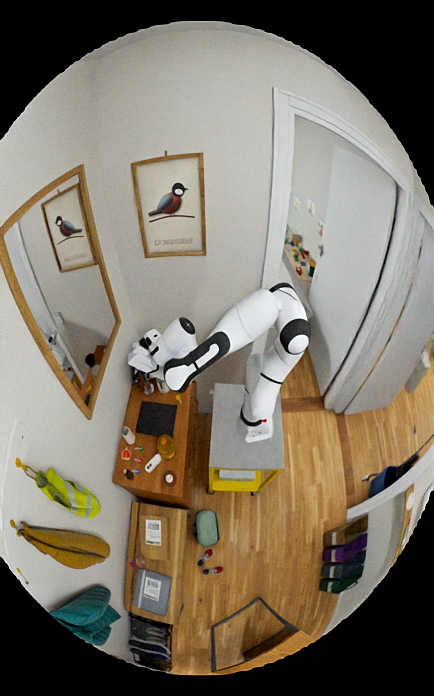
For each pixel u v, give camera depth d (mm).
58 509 497
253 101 510
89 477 756
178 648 653
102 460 894
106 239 905
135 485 949
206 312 1278
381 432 1651
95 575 588
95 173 691
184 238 976
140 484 953
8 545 145
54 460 538
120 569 857
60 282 585
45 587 212
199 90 499
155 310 1294
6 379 351
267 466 987
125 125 597
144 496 1174
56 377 597
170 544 1038
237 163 721
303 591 936
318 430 1844
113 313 1029
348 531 1121
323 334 2009
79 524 604
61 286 594
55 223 504
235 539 1375
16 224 320
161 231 956
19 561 155
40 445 476
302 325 541
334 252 1640
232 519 1480
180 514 1157
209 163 733
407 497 442
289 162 672
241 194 814
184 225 932
